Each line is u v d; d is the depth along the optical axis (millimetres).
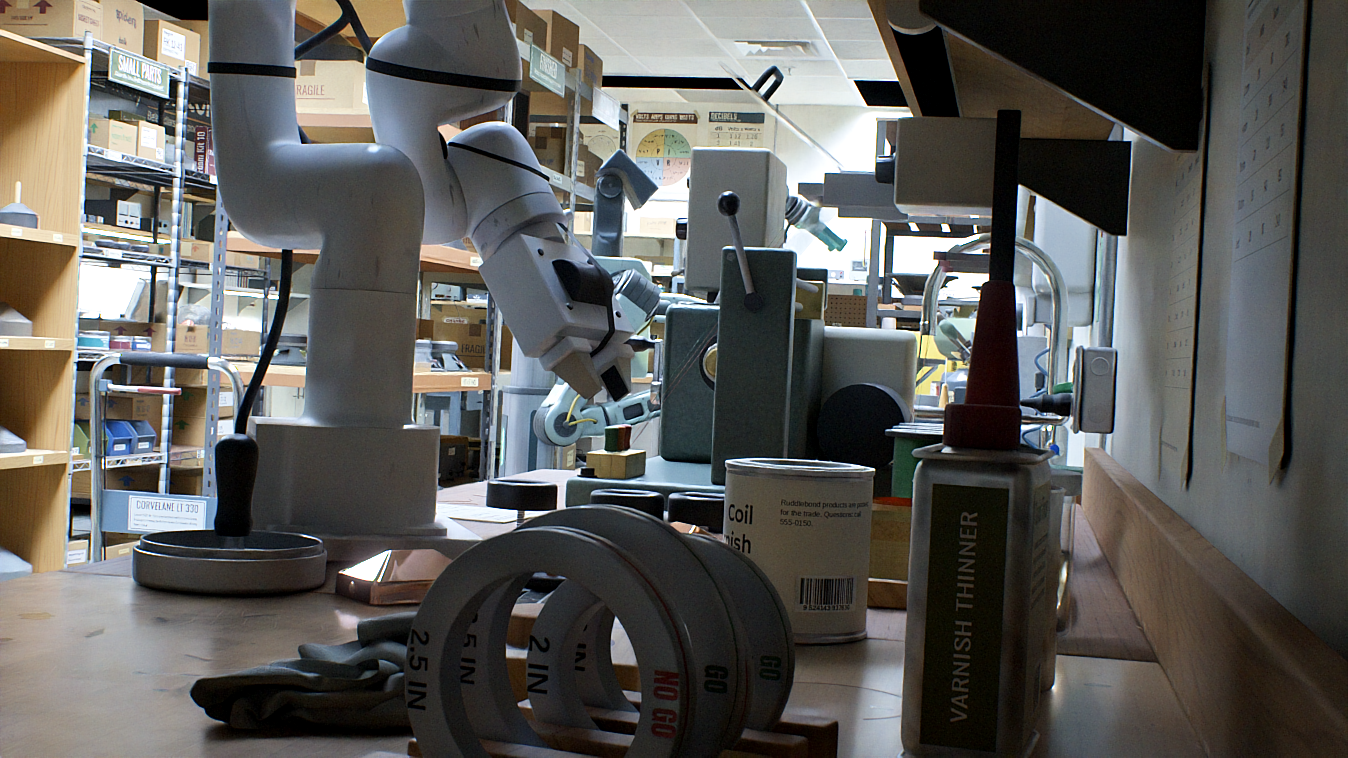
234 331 7671
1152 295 1599
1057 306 2568
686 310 2006
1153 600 1069
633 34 9723
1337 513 654
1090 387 2091
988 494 697
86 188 9980
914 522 709
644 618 478
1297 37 789
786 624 571
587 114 7621
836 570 993
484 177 1405
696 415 2002
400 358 1296
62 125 6314
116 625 933
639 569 487
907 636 710
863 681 881
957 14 1249
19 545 6348
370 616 1007
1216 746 731
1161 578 1023
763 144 12118
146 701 748
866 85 11044
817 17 8972
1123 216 1980
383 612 1024
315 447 1250
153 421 7369
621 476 1701
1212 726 748
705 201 2061
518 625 806
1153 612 1065
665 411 2011
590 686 590
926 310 2606
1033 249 2574
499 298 1374
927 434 1529
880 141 6000
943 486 703
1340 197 681
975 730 698
